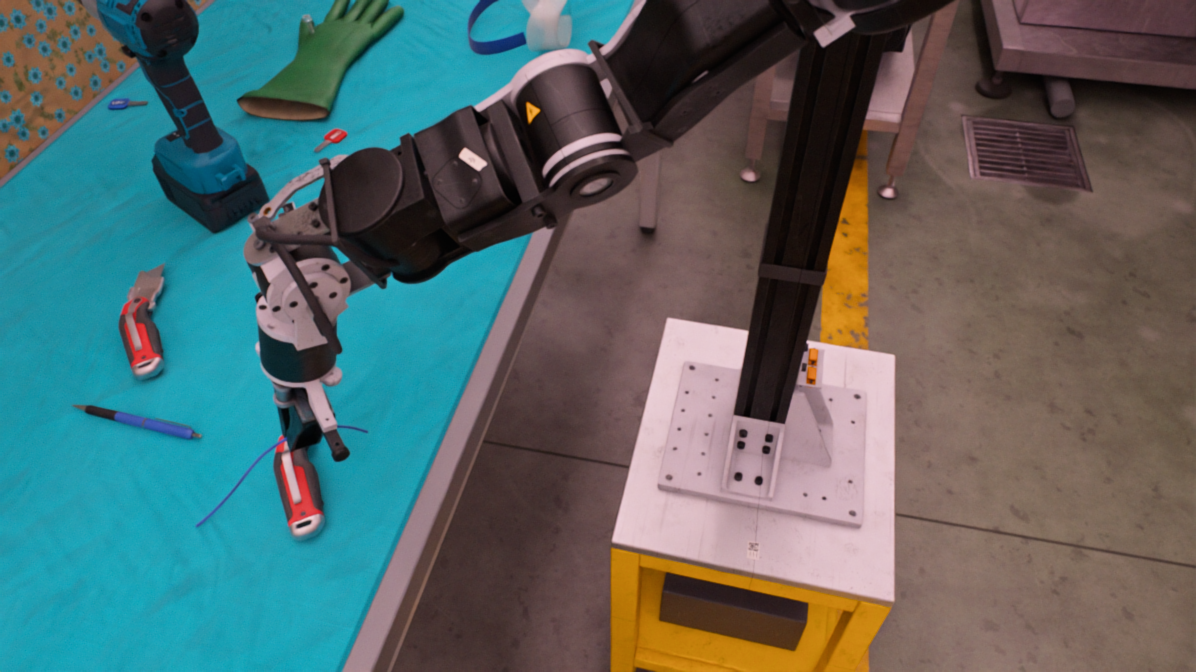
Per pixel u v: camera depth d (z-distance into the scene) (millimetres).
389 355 835
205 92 1172
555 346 1788
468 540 1481
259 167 1051
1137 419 1632
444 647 1352
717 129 2321
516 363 1757
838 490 983
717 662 1180
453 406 790
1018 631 1353
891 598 903
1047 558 1438
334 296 570
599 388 1708
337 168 543
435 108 1134
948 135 2283
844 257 1959
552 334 1811
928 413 1651
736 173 2184
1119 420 1631
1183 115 2330
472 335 851
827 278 1913
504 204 516
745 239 2009
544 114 513
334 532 702
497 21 1296
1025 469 1560
